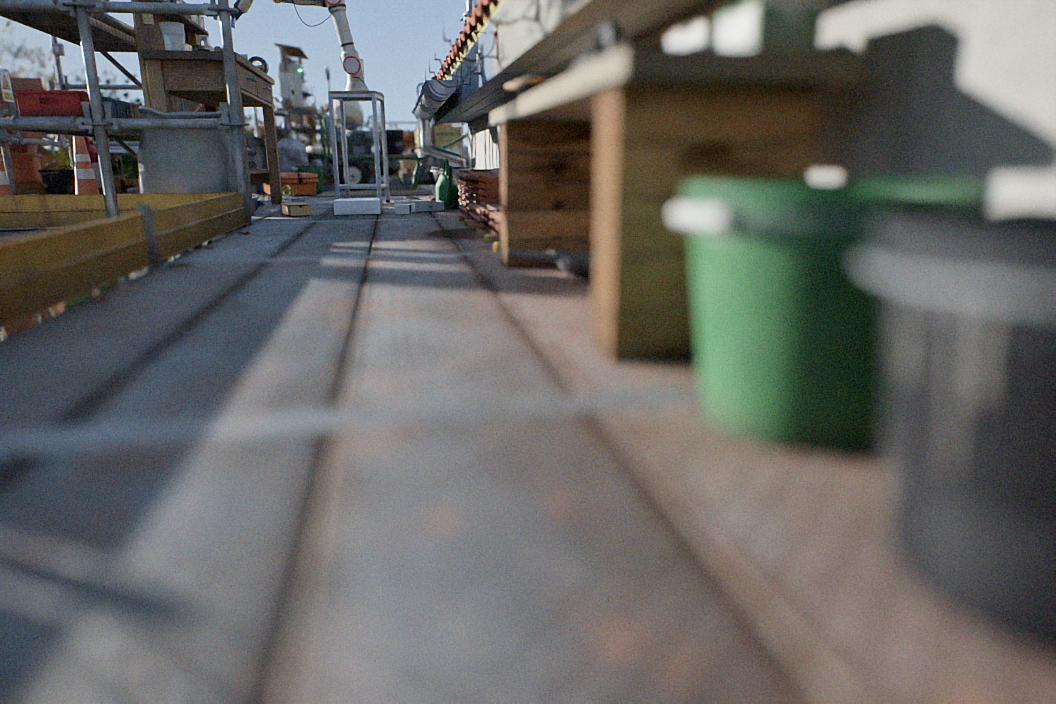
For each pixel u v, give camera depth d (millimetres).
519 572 509
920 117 908
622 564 518
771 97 975
